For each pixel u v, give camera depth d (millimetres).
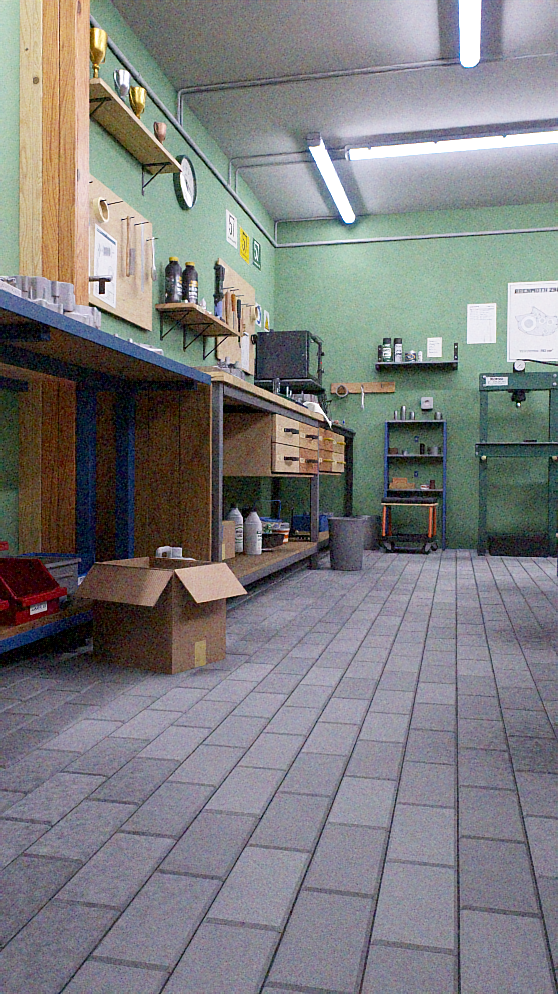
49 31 2758
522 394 5703
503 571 4643
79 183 2771
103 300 3365
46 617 2203
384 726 1699
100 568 2267
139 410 2807
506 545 5550
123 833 1187
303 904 986
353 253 6281
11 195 2743
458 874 1074
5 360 2006
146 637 2183
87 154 2826
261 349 5871
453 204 5996
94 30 3134
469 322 6082
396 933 923
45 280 1788
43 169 2771
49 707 1823
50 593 2188
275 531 4530
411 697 1929
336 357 6324
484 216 6049
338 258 6309
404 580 4187
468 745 1581
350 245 6286
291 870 1070
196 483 2762
